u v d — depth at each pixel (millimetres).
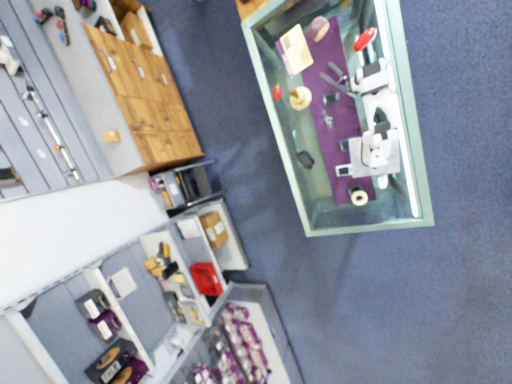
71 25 1261
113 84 1383
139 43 1810
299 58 680
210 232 2062
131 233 1677
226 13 1622
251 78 1708
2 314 1004
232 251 2312
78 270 1318
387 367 2093
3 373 970
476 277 1489
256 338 2316
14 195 1124
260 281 2473
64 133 1390
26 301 1040
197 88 1960
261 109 1760
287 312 2451
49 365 982
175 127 1823
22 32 1307
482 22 1087
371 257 1778
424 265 1614
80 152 1450
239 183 2121
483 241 1400
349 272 1918
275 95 730
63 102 1424
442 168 1364
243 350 2329
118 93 1401
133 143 1403
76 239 1349
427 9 1156
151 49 1906
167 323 1757
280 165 1857
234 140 1976
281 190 1938
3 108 1167
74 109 1475
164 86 1810
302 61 679
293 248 2102
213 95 1912
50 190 1260
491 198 1308
